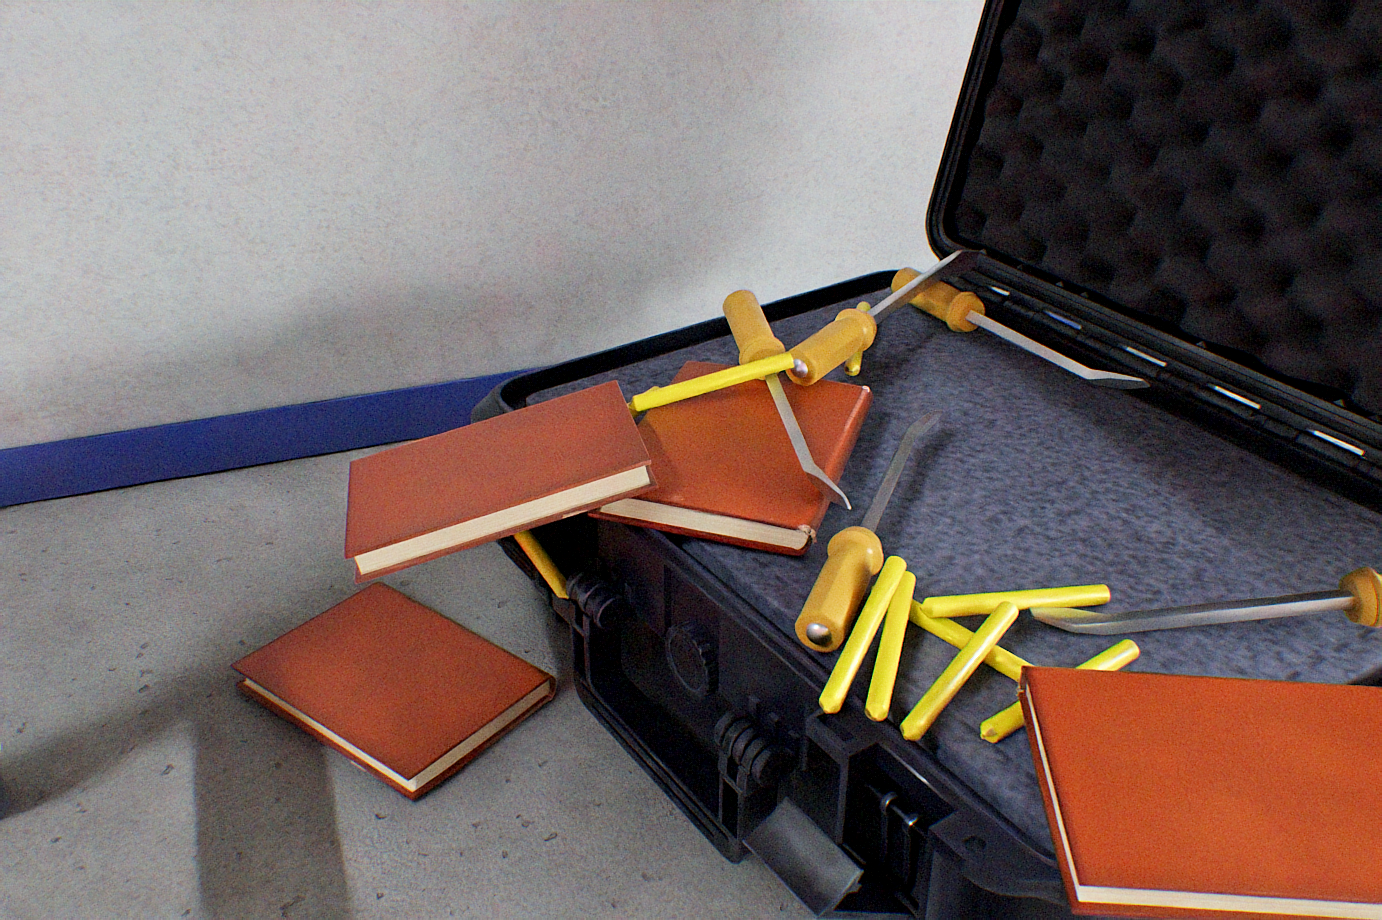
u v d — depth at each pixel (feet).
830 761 1.956
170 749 2.400
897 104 3.368
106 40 2.707
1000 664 1.851
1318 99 2.396
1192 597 2.019
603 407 2.278
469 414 3.368
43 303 2.909
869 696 1.761
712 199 3.322
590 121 3.122
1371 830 1.522
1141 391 2.619
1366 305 2.386
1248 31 2.488
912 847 1.702
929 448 2.403
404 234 3.102
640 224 3.289
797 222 3.434
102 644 2.658
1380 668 1.893
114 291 2.947
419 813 2.264
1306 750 1.628
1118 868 1.465
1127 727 1.654
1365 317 2.387
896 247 3.571
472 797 2.295
